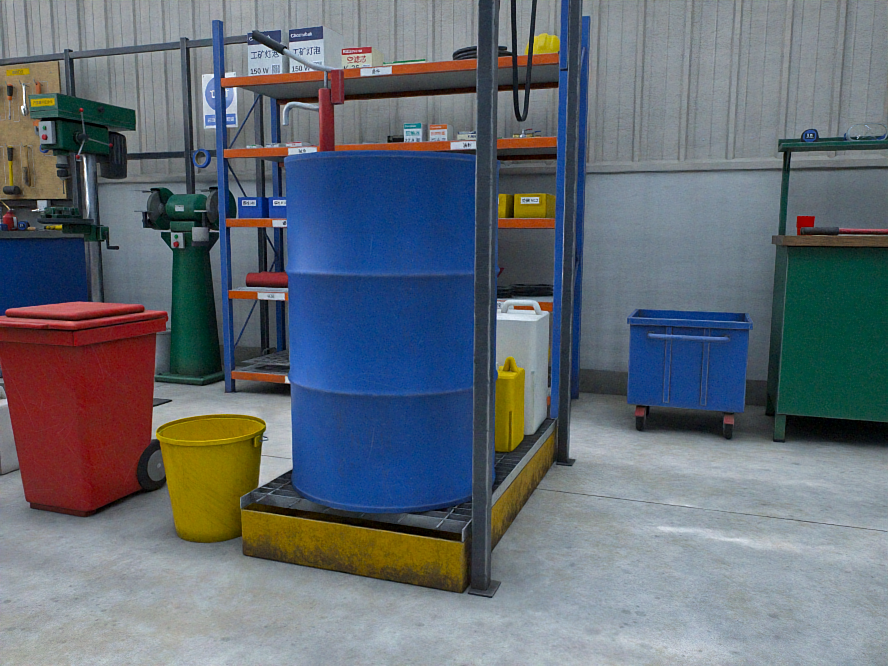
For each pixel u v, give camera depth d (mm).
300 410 1922
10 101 4861
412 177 1732
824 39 3437
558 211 3239
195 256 4133
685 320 3072
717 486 2520
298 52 3707
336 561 1861
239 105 4515
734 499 2397
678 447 2980
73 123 4132
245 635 1570
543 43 3319
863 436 3160
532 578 1838
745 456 2864
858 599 1742
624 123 3781
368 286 1762
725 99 3610
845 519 2233
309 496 1916
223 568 1883
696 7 3600
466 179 1799
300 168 1816
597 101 3808
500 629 1600
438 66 3339
